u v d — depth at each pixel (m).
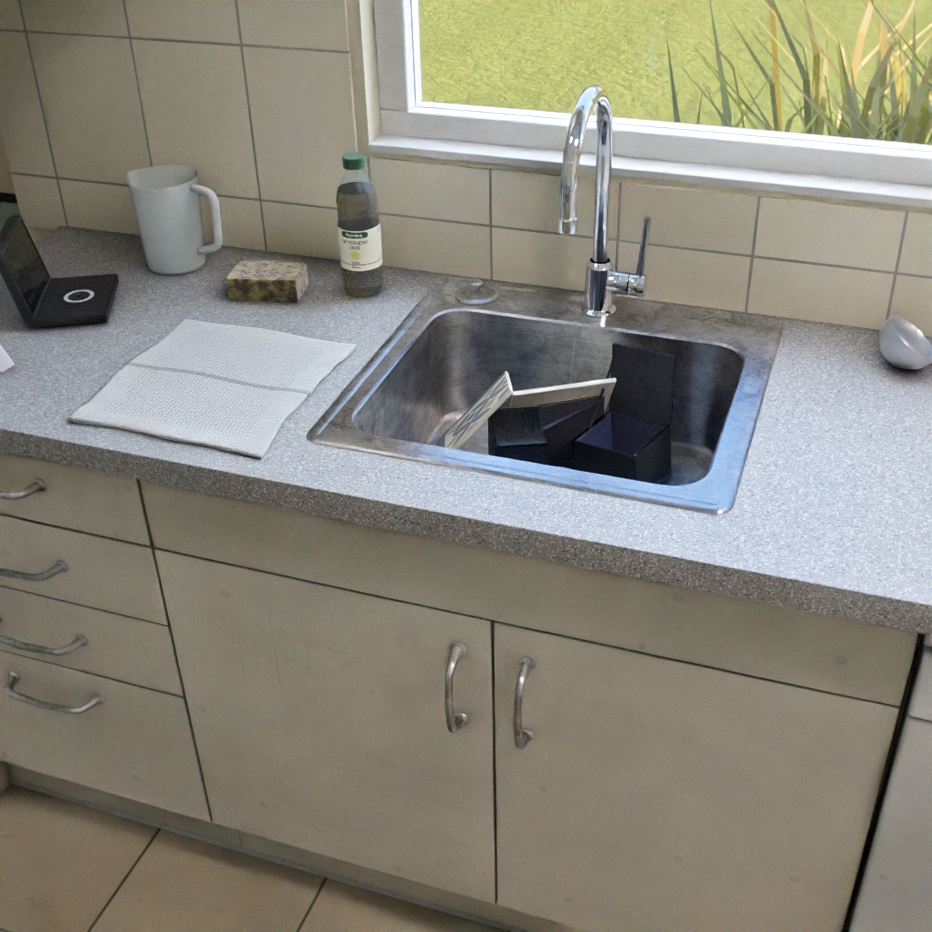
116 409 1.568
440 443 1.753
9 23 1.929
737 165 1.708
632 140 1.741
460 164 1.805
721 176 1.678
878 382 1.587
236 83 1.849
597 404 1.695
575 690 1.502
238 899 2.000
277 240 1.981
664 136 1.722
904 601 1.218
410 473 1.433
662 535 1.319
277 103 1.844
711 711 1.444
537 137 1.788
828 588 1.241
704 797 1.528
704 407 1.740
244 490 1.452
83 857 2.078
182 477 1.477
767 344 1.676
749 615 1.346
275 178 1.918
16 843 2.106
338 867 2.008
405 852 1.810
